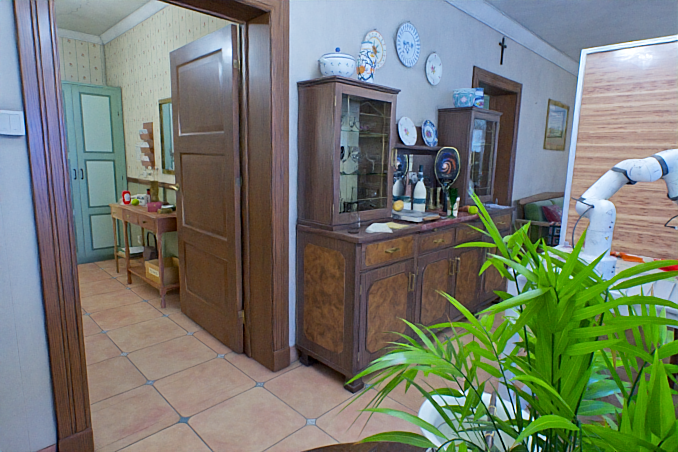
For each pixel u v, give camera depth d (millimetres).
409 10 2923
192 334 2886
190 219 2963
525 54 4535
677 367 286
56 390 1585
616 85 1870
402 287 2401
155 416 1976
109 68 4862
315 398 2155
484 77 3863
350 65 2191
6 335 1463
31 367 1532
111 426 1895
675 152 1358
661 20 3904
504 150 4645
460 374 350
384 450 775
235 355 2596
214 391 2196
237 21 2207
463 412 308
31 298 1504
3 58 1361
